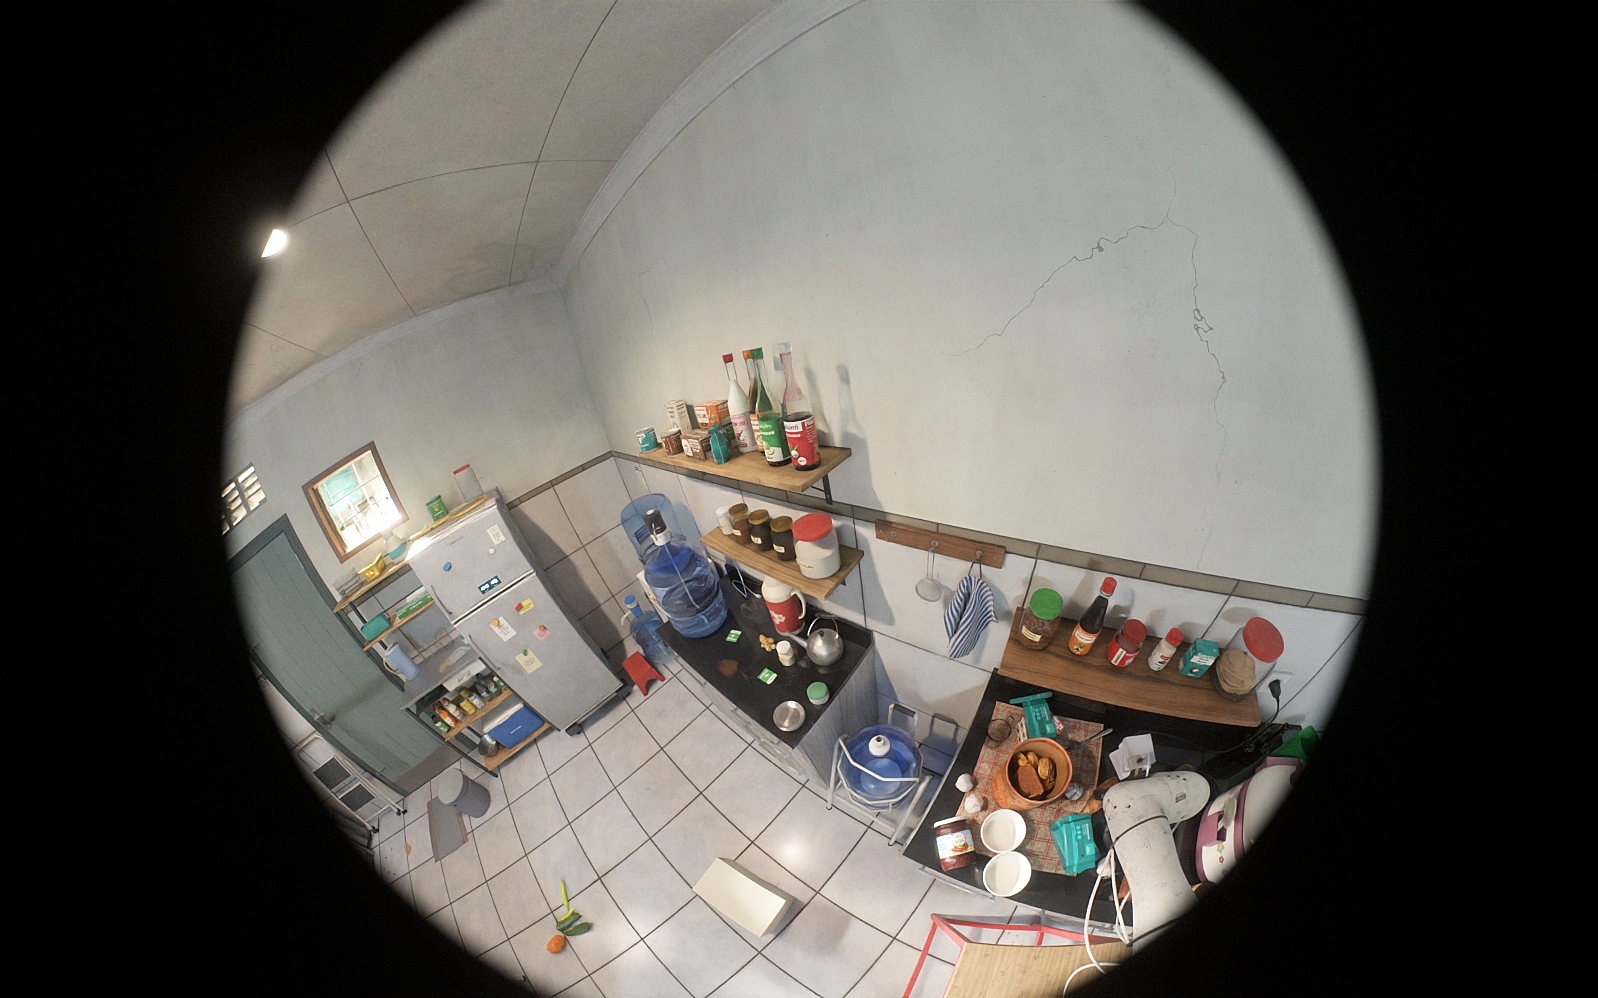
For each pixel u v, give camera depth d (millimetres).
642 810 1116
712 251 801
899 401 685
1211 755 278
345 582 719
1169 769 341
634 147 691
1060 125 239
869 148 443
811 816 1088
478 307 1262
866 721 1312
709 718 1677
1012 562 663
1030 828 419
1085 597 562
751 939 528
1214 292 210
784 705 943
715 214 731
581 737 1516
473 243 756
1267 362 175
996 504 637
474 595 1061
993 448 593
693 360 1077
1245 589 275
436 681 949
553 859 732
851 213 541
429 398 1147
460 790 776
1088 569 541
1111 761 467
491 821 803
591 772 1294
